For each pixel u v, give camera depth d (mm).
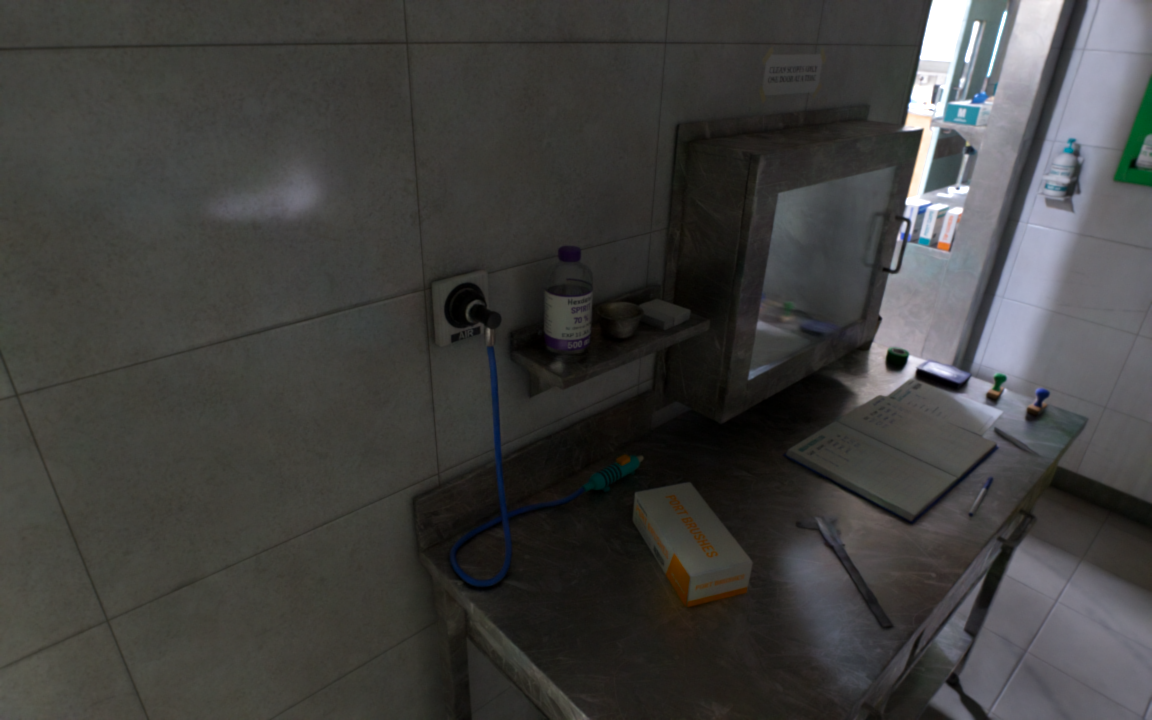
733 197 1118
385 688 1145
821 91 1380
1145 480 2478
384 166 807
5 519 670
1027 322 2624
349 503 954
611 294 1168
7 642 713
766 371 1332
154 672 843
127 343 689
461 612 1107
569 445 1219
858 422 1419
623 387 1288
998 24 4965
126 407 710
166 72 627
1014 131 2345
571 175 1010
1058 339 2561
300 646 987
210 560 840
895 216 1483
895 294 2888
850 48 1395
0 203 580
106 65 595
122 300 672
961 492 1232
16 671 729
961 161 5427
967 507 1194
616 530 1122
